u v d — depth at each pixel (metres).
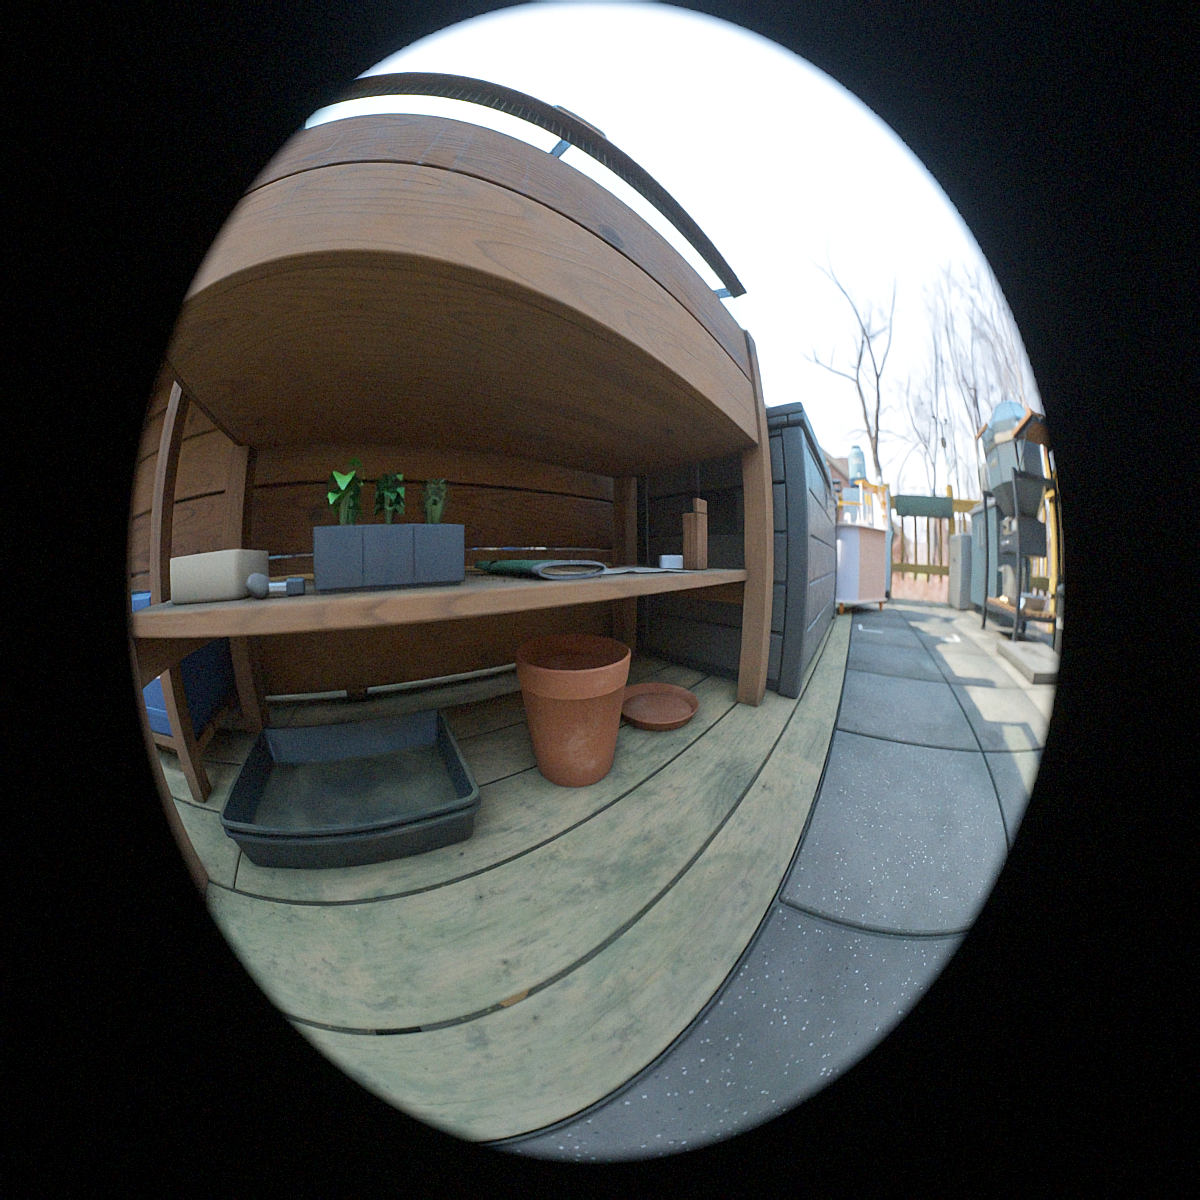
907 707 0.408
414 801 0.313
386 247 0.126
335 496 0.199
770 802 0.331
